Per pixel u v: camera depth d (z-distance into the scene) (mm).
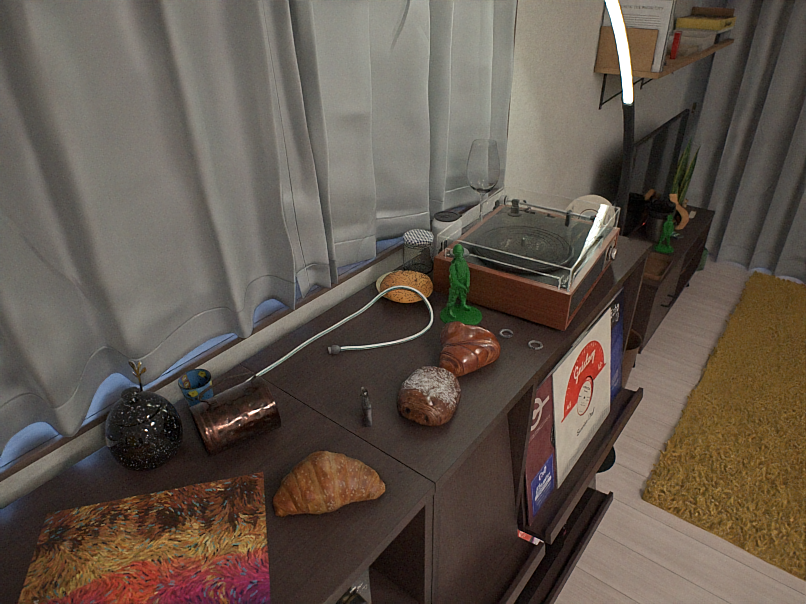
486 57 1300
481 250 1092
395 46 1100
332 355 974
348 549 651
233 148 915
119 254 770
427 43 1108
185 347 935
